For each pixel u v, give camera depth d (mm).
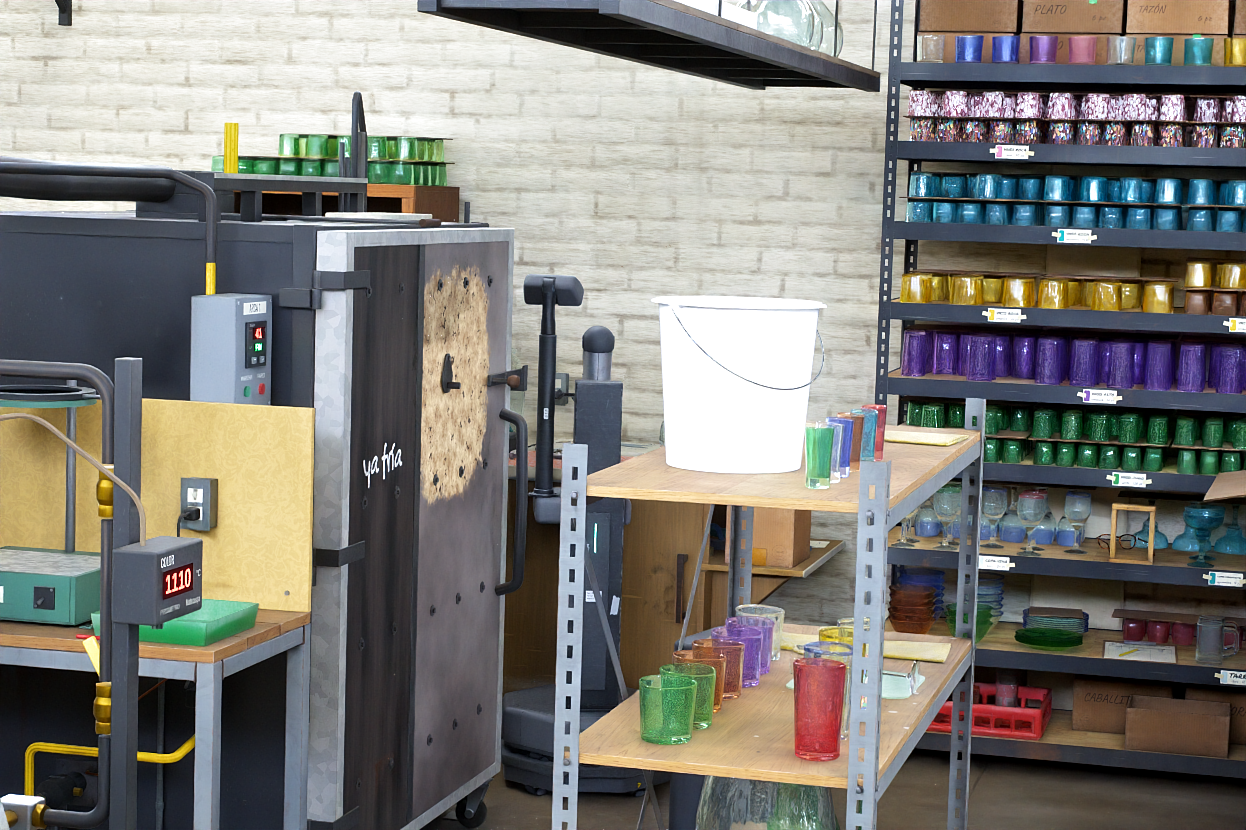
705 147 8185
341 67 8505
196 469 5299
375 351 5687
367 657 5747
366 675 5747
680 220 8232
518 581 6658
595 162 8292
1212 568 7322
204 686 4806
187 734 5678
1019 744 7477
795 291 8141
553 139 8326
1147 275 7831
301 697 5255
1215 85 7666
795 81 7414
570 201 8322
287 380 5535
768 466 3730
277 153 8594
